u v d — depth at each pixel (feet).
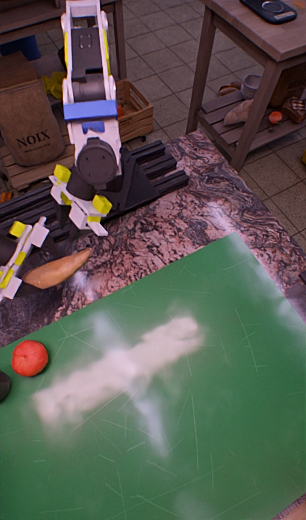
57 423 2.223
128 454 2.137
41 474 2.082
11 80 6.123
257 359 2.423
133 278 2.736
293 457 2.122
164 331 2.524
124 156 3.178
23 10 5.061
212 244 2.885
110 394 2.312
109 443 2.167
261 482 2.058
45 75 6.929
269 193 6.396
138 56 8.547
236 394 2.309
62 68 7.045
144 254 2.842
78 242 2.898
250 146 5.848
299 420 2.227
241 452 2.139
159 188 3.017
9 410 2.260
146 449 2.150
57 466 2.104
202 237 2.922
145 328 2.535
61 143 6.117
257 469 2.093
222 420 2.231
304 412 2.250
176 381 2.353
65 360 2.422
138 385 2.340
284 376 2.364
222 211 3.055
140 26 9.255
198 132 3.548
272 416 2.240
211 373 2.378
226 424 2.219
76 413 2.253
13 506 1.999
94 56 1.591
